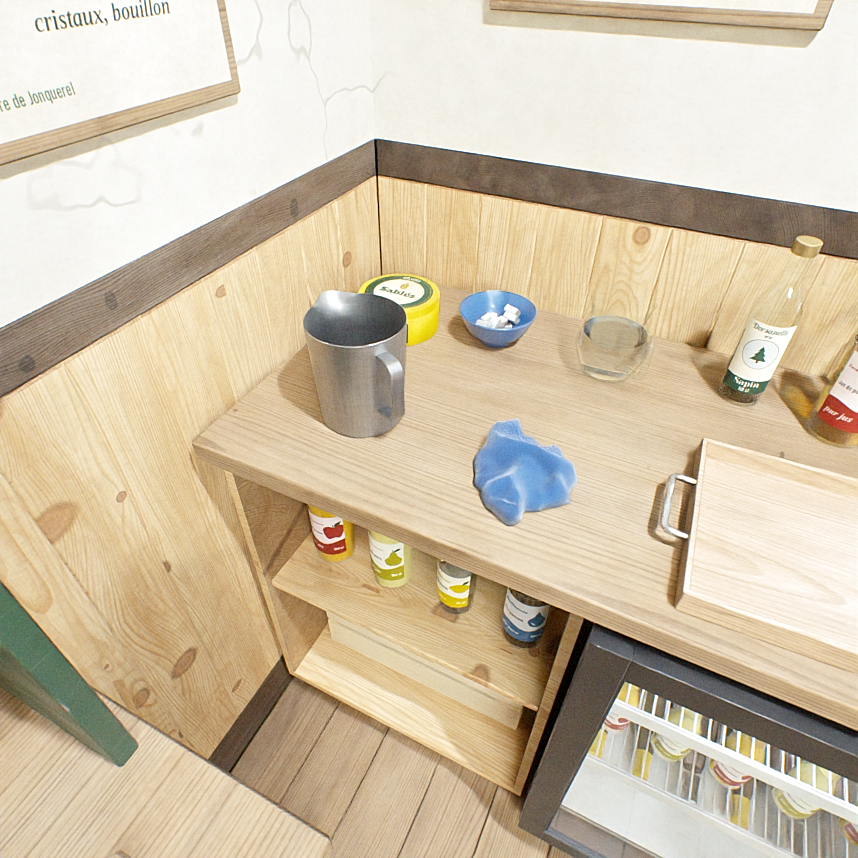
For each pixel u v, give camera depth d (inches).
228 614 45.03
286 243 37.84
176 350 32.02
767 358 33.90
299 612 52.45
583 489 31.16
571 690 30.00
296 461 32.62
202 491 37.70
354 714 57.24
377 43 39.32
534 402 36.74
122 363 29.04
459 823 50.40
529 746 41.76
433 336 42.44
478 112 39.08
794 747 24.62
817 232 34.53
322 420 35.29
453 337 42.36
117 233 26.63
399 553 42.29
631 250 40.03
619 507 30.23
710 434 34.56
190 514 37.31
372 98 41.68
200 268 31.81
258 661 51.92
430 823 50.38
